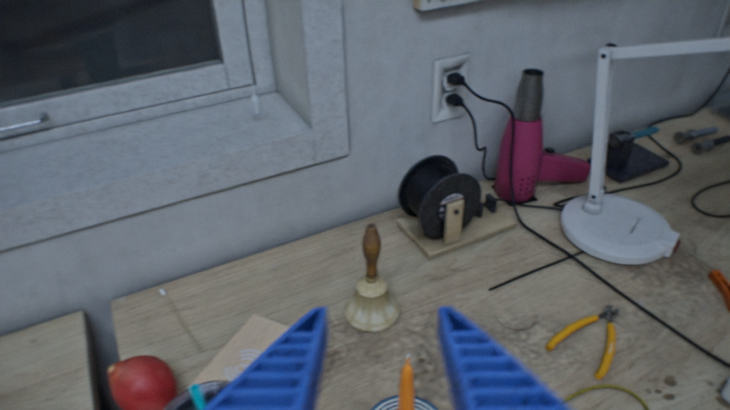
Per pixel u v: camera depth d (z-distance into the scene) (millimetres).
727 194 1021
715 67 1272
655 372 702
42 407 684
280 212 912
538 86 896
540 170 1007
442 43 884
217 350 753
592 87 1107
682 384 685
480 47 923
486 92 983
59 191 727
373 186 976
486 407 136
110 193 751
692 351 727
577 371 707
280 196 895
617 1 1014
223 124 874
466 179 863
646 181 1065
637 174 1067
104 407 861
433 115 949
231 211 867
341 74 820
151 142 832
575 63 1049
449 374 172
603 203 961
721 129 1230
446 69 909
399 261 894
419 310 804
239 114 902
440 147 1001
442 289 838
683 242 911
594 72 1087
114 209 766
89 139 847
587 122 1158
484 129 1029
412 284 849
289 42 830
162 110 900
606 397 674
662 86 1215
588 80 1091
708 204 997
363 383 703
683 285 829
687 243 909
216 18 869
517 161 960
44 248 756
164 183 780
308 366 159
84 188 731
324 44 782
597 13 1007
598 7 1000
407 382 564
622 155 1057
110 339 887
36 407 684
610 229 901
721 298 804
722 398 666
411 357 735
